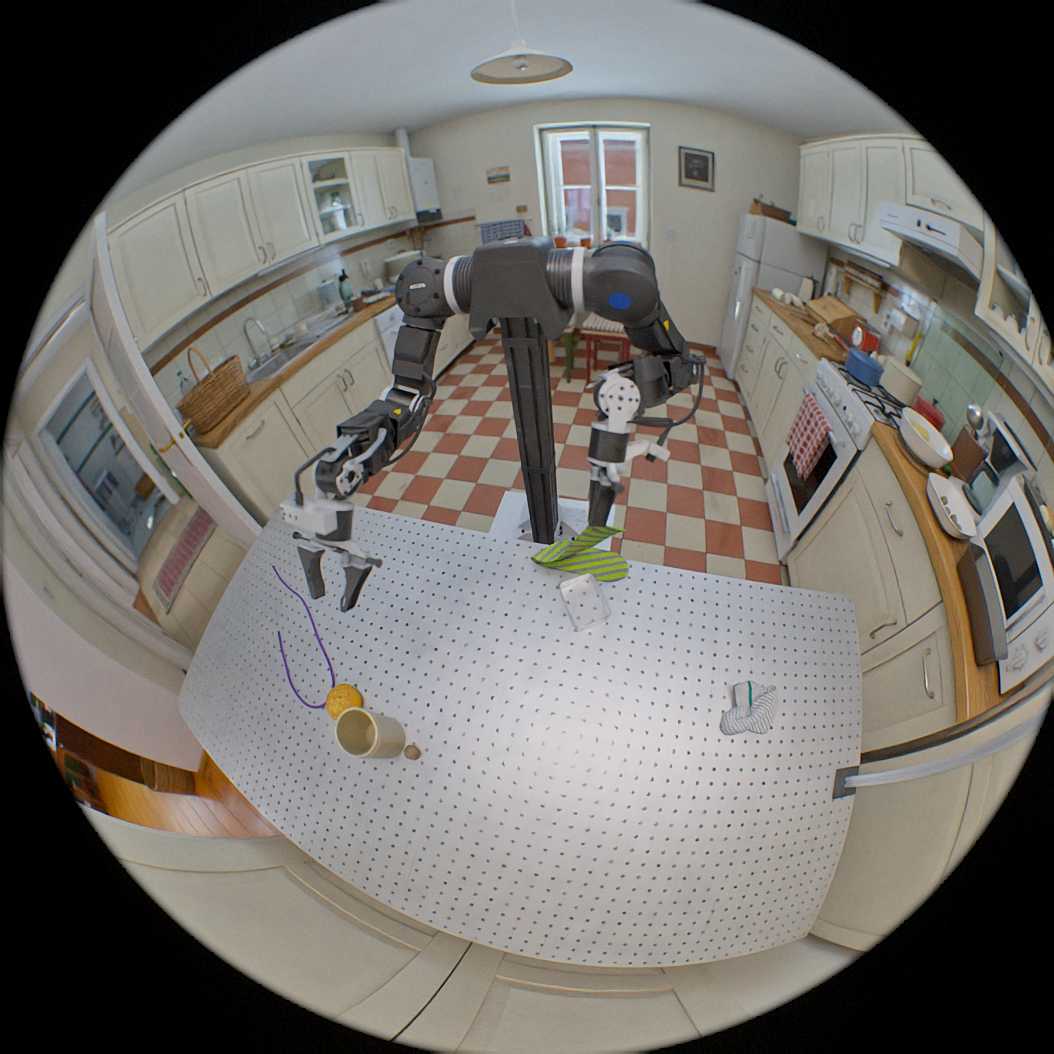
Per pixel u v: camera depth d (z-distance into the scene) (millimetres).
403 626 583
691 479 1724
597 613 577
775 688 421
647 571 620
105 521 1339
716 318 2461
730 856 275
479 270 377
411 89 638
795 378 1250
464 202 2098
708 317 2484
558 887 286
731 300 2129
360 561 413
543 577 631
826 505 998
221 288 801
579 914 248
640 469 1793
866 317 1029
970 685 172
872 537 677
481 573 646
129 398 583
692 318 2550
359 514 771
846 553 811
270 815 315
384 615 599
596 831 347
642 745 428
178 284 555
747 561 1382
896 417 726
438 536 709
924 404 569
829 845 215
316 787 377
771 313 1464
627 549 1487
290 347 1459
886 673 480
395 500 1794
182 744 683
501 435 2068
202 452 983
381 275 2158
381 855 311
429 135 1474
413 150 1608
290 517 359
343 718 394
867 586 667
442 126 1396
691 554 1439
